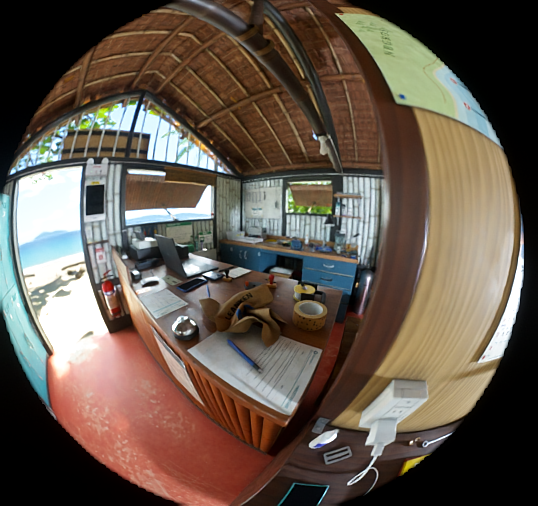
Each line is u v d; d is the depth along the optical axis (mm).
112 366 808
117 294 1342
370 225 1850
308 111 699
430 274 102
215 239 2593
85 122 1802
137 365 953
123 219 1333
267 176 2576
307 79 867
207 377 285
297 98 585
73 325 995
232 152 2422
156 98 1119
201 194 2520
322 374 1060
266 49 256
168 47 427
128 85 713
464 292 70
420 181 94
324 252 1810
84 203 852
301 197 2600
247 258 2337
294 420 666
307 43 476
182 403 735
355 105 1008
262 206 2730
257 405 212
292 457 125
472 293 60
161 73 818
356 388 163
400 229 119
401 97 67
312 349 362
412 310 117
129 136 1082
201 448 402
